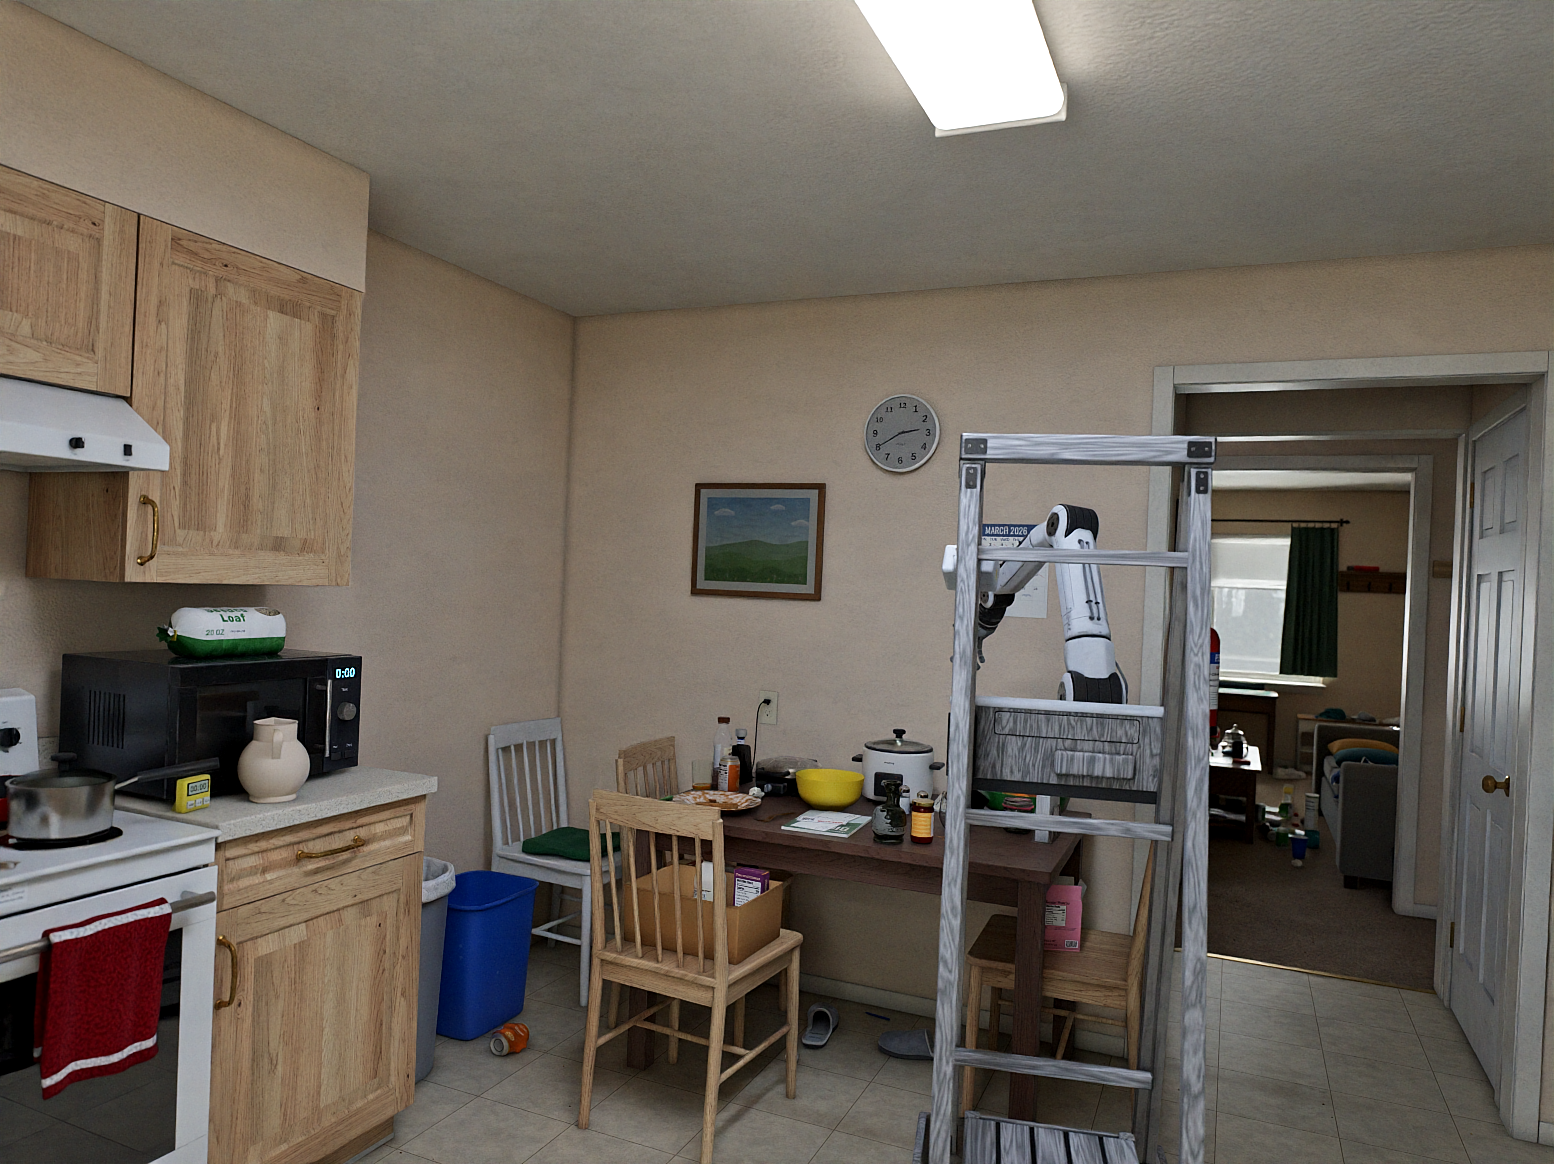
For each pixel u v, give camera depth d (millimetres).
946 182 2621
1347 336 3047
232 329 2368
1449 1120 2933
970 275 3386
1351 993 3878
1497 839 3232
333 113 2365
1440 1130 2874
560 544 4117
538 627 4008
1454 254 2941
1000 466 3453
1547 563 2832
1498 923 3153
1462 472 3863
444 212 2995
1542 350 2853
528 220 3035
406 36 2008
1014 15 1711
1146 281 3276
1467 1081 3182
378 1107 2489
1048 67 1903
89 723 2271
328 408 2636
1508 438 3291
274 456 2486
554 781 4142
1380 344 3012
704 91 2187
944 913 1911
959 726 1962
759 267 3397
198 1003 1995
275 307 2474
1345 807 5327
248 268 2398
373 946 2457
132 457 2029
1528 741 2856
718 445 3877
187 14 1956
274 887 2192
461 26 1963
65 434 1910
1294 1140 2793
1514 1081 2851
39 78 1966
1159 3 1789
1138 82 2068
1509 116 2134
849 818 3025
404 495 3337
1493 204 2600
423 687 3450
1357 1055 3341
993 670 3452
